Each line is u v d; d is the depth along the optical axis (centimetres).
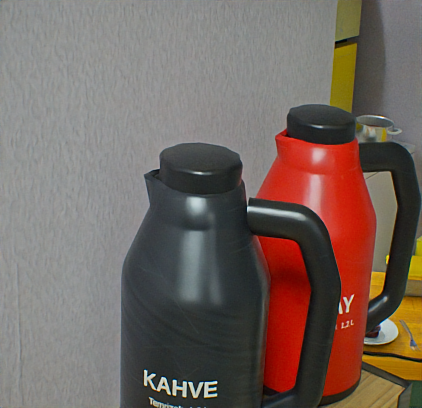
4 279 65.2
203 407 66.5
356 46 351.9
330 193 77.2
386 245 348.3
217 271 64.5
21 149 63.9
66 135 67.5
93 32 67.5
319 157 77.2
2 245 64.4
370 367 88.6
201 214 64.4
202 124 81.9
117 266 76.0
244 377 67.5
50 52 64.2
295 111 79.4
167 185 65.5
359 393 84.5
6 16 60.1
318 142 77.3
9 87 61.7
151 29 73.1
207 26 79.3
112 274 75.7
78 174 69.5
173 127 78.4
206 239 64.5
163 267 64.8
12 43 61.1
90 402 76.8
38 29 62.8
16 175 64.1
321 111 79.3
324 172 77.3
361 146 81.6
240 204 66.2
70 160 68.4
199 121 81.4
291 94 94.0
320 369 69.5
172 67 76.4
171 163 65.0
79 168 69.5
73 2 65.1
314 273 67.3
